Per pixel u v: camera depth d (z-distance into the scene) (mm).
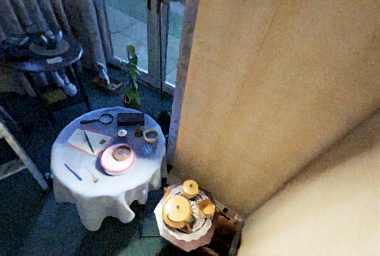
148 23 2021
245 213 1438
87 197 1003
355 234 475
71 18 2134
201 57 825
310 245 610
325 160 779
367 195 499
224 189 1382
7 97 2134
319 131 775
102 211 1225
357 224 484
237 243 1375
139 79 2616
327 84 662
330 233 554
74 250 1394
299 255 638
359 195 524
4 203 1519
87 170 1077
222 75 828
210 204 1164
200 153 1258
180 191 1206
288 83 718
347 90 646
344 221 527
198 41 788
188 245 1037
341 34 571
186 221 1056
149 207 1624
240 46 720
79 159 1110
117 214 1181
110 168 1038
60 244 1405
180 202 1083
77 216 1521
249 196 1281
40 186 1623
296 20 598
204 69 853
